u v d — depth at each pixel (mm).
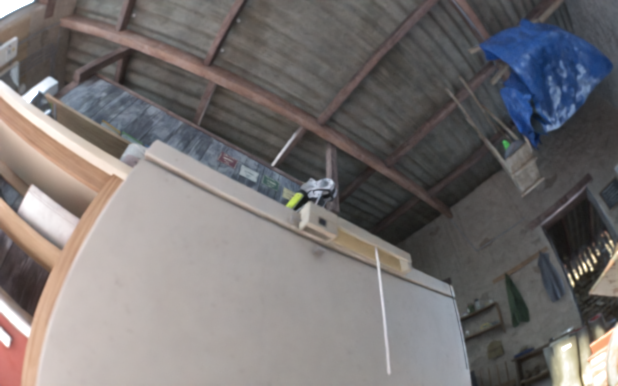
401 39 2042
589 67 751
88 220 461
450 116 2801
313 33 1994
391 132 3000
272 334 423
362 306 610
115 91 1335
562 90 1083
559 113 1230
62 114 829
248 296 443
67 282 227
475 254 3375
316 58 2221
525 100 1231
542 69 1044
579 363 585
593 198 1840
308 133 2878
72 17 1028
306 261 588
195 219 465
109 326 247
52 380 119
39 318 238
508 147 1672
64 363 154
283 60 2210
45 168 545
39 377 101
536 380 1571
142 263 344
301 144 2992
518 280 2539
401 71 2323
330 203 2089
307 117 2564
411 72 2343
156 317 310
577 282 3036
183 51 1876
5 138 388
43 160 516
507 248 2906
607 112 1592
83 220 449
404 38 2014
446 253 3893
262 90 2321
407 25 1791
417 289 820
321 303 539
